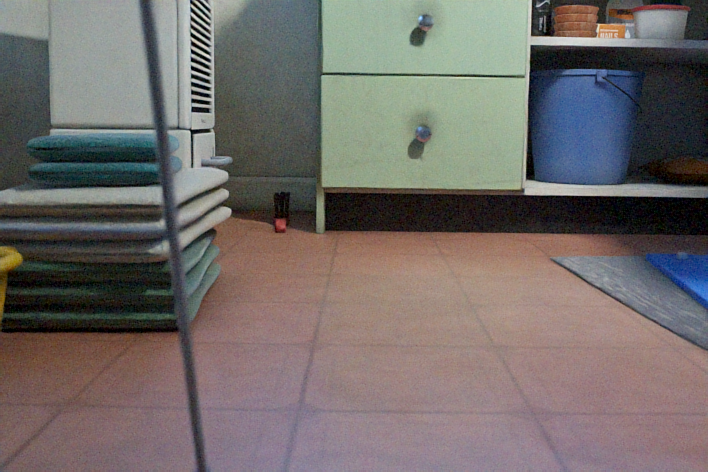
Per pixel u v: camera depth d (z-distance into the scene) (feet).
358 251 4.898
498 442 1.991
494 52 5.409
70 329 3.002
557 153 5.877
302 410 2.200
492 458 1.895
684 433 2.052
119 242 2.959
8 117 4.696
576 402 2.282
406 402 2.273
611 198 5.755
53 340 2.849
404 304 3.495
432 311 3.371
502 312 3.366
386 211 5.781
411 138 5.487
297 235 5.544
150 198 2.905
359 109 5.465
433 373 2.539
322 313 3.314
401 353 2.755
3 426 2.043
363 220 5.791
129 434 2.010
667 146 6.957
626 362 2.670
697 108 6.913
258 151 7.020
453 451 1.934
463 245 5.186
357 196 5.769
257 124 6.990
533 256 4.789
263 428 2.066
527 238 5.534
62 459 1.852
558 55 6.306
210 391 2.343
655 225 5.777
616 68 6.877
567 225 5.783
